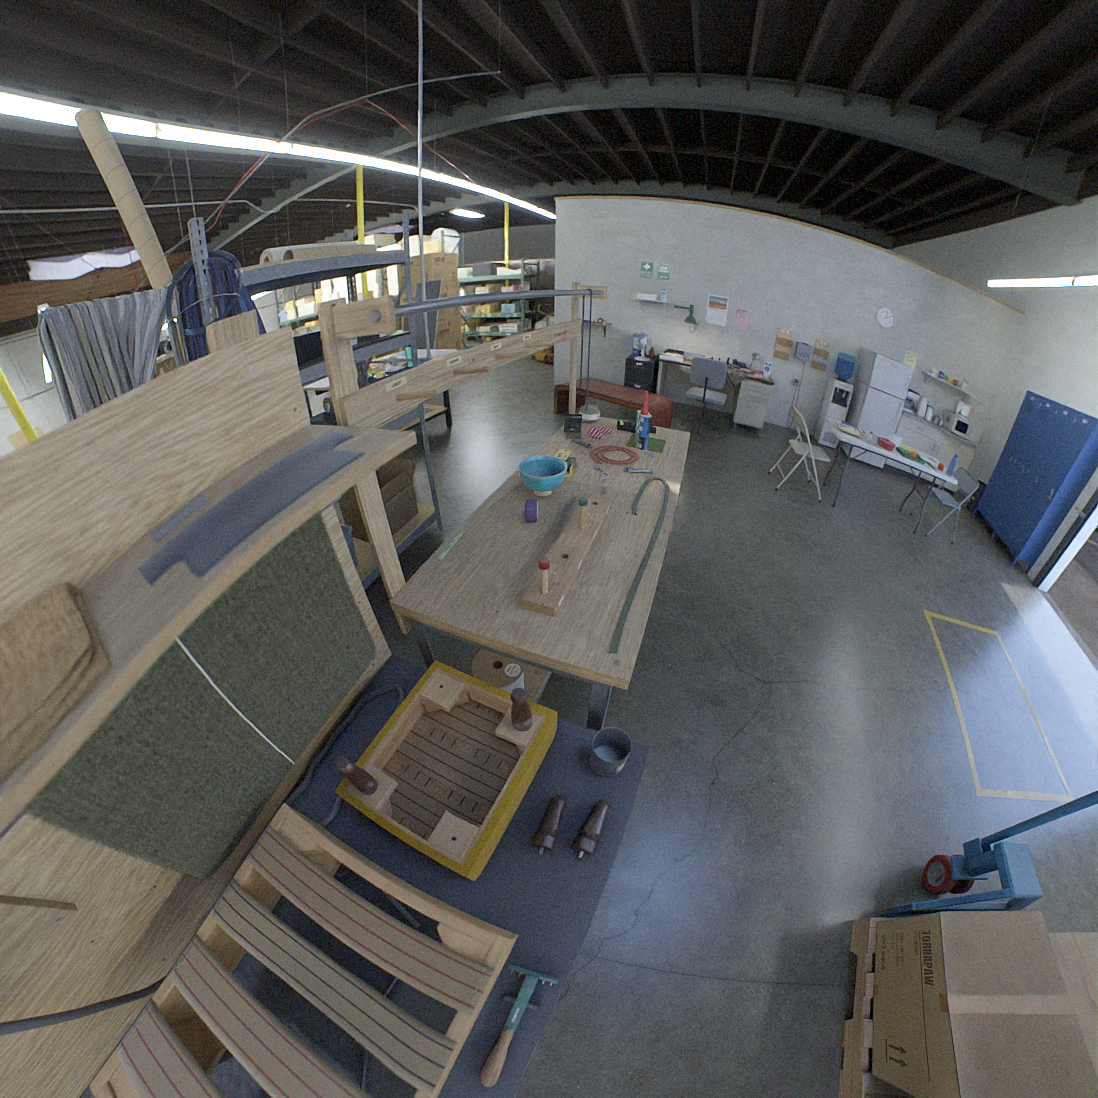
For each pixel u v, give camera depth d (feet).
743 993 2.231
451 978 1.045
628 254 14.282
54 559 0.730
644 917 3.239
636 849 3.977
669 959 2.754
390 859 2.067
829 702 5.447
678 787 4.629
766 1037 1.736
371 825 2.252
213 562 1.032
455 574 3.574
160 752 1.081
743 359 15.440
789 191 17.796
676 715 5.539
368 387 2.372
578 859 2.175
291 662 2.015
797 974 2.256
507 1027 1.147
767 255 11.989
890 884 2.805
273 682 1.881
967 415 10.513
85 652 0.626
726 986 2.348
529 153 17.301
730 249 12.493
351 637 2.546
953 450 11.364
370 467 1.611
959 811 3.237
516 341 4.120
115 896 0.773
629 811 2.454
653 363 15.421
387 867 2.014
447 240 28.949
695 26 4.275
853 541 9.178
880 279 10.181
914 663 5.808
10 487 0.523
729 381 14.226
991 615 6.564
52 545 0.717
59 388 1.559
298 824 1.564
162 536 1.149
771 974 2.344
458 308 23.496
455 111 10.358
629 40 5.765
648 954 2.838
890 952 1.815
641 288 15.143
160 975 0.837
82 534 0.850
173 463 1.269
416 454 12.693
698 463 12.383
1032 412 6.984
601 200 12.883
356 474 1.540
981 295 7.854
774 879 3.373
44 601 0.632
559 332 5.195
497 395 18.064
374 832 2.212
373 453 1.649
